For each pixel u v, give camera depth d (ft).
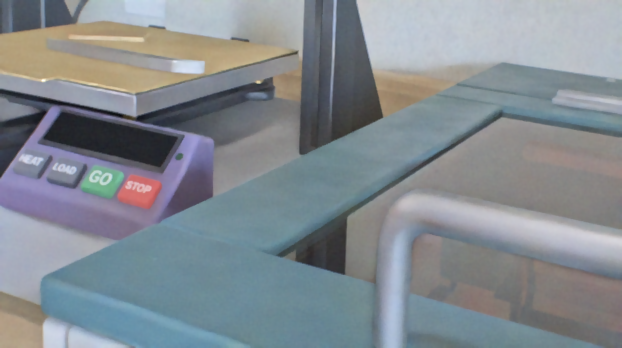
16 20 2.921
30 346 1.883
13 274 1.956
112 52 2.351
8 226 1.942
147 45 2.636
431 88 3.401
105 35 2.683
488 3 3.376
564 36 3.258
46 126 2.011
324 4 2.345
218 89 2.348
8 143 2.143
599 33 3.198
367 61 2.639
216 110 2.868
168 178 1.813
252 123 2.752
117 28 2.906
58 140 1.960
